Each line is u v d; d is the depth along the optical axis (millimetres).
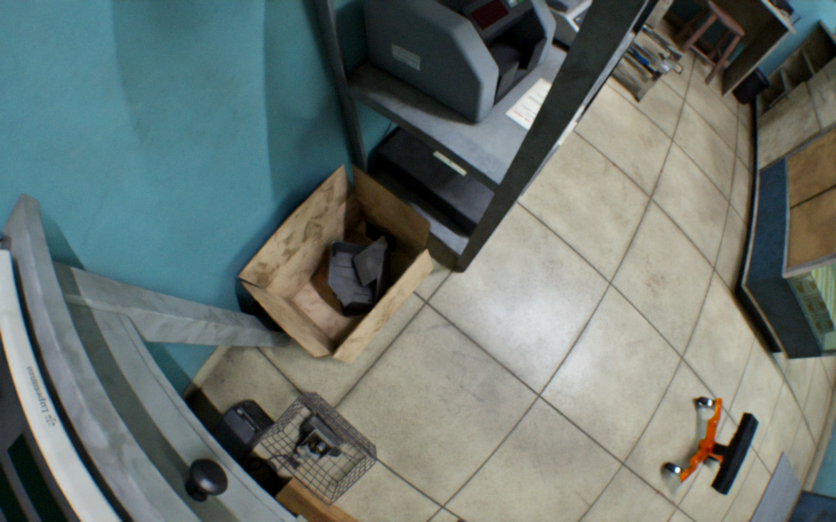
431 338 906
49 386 114
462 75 407
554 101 265
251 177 541
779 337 756
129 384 212
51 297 138
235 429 704
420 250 805
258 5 295
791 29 477
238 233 616
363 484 807
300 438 839
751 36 888
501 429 842
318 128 603
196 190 443
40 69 124
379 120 770
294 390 872
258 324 697
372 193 728
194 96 325
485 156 479
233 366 886
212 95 349
